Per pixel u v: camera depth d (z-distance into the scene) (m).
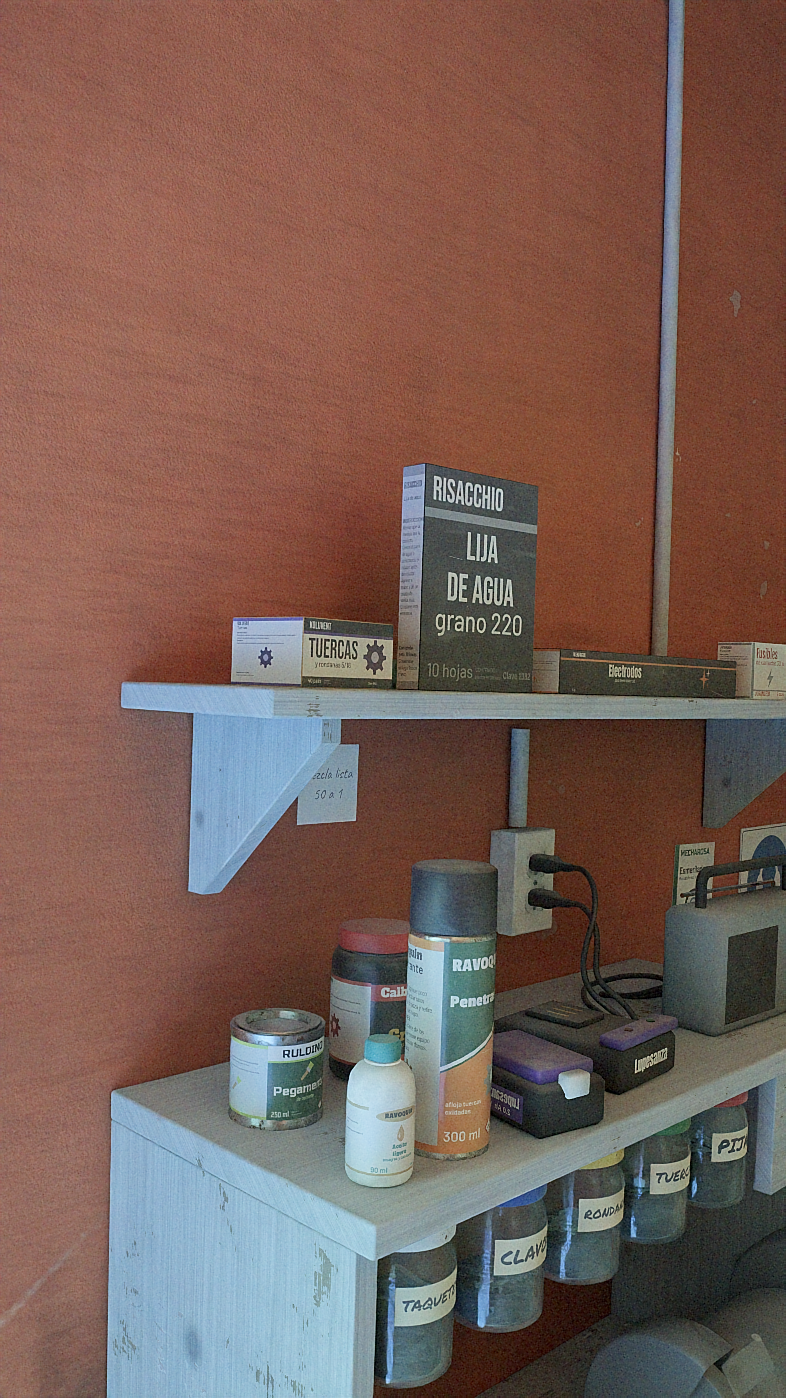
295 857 1.104
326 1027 1.139
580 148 1.382
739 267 1.654
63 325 0.916
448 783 1.252
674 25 1.495
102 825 0.956
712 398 1.611
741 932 1.182
